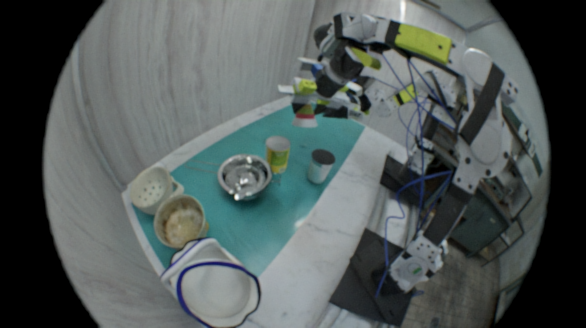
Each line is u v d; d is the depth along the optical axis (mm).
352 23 184
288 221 443
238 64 602
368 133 906
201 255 283
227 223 402
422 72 595
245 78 689
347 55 236
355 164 673
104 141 238
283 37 707
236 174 499
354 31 190
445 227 150
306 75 1002
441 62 110
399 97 419
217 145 612
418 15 399
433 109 380
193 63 423
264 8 483
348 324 248
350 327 241
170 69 359
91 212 100
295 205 485
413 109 742
